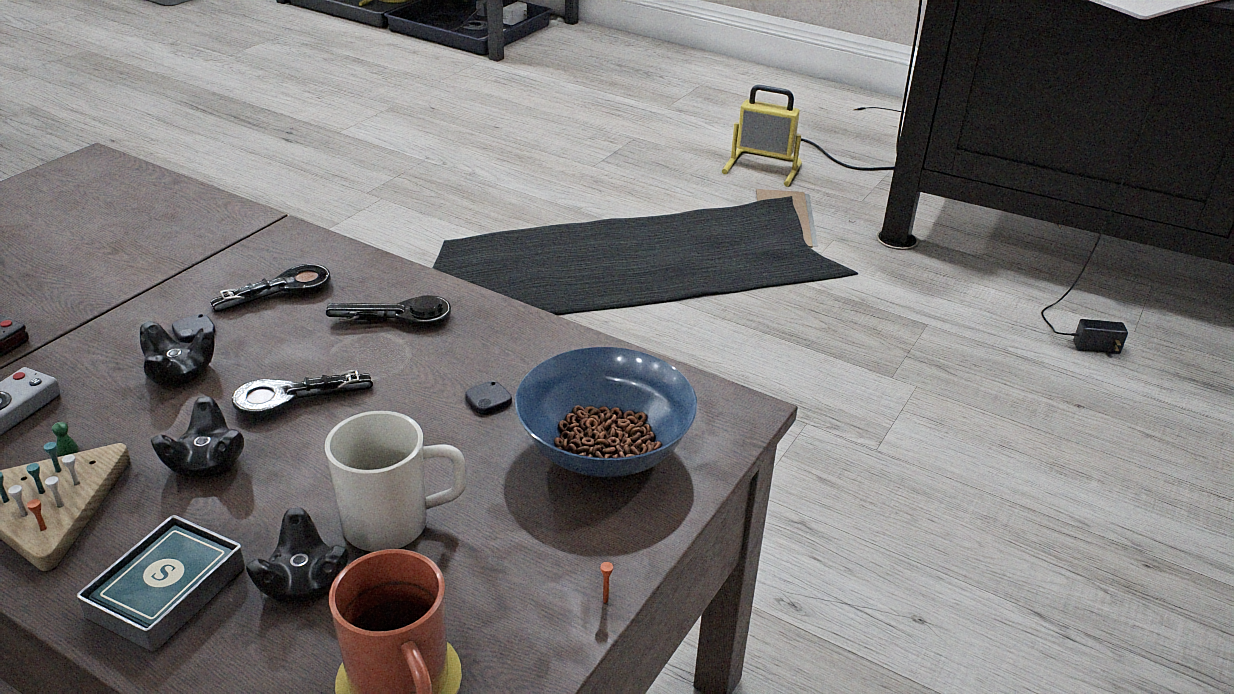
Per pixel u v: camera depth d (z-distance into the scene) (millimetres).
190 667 815
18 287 1232
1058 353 1971
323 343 1164
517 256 2173
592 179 2480
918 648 1406
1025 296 2129
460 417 1070
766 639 1409
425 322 1185
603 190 2436
